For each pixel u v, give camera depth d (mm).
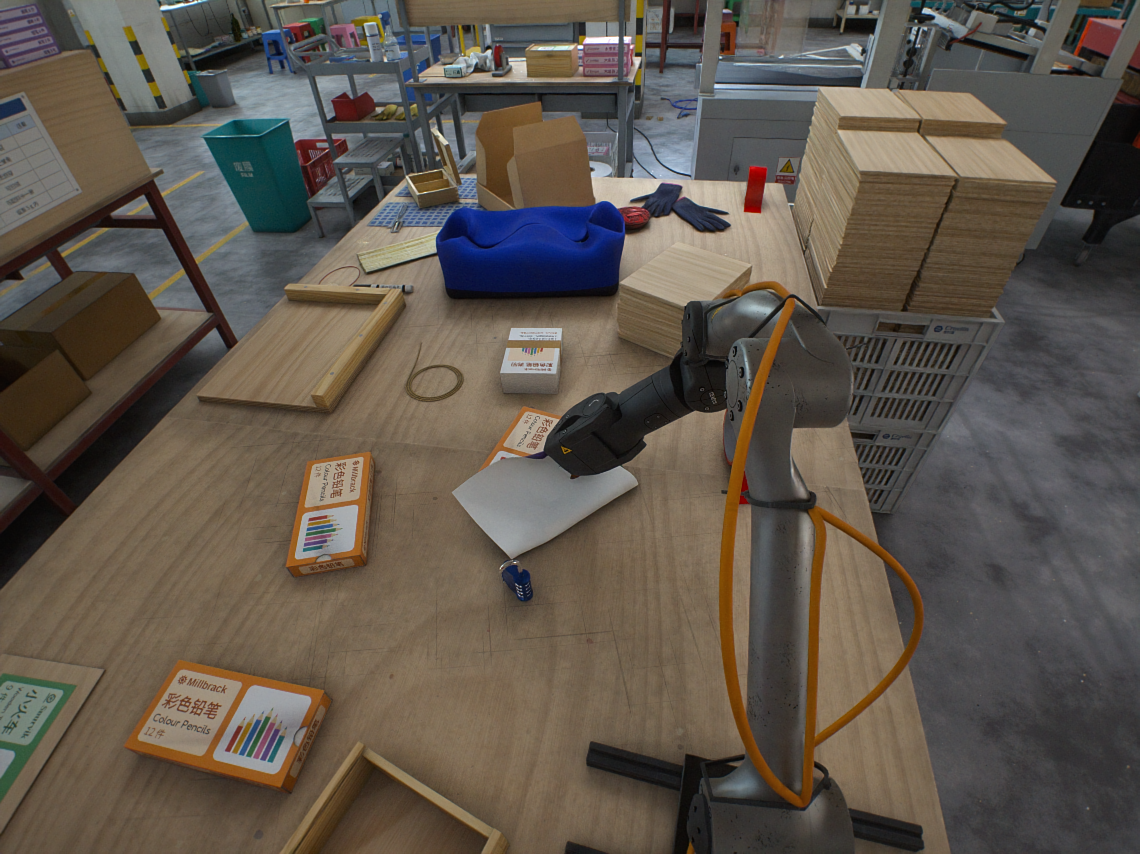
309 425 979
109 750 598
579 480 827
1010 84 2197
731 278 1049
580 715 616
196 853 528
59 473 1744
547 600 720
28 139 1525
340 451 929
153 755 572
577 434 721
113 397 1947
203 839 536
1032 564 1543
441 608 717
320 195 3177
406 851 524
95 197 1749
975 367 1289
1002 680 1319
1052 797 1133
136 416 2159
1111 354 2218
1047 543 1590
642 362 1073
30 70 1506
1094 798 1125
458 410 993
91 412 1891
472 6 2612
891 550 1600
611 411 705
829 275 1229
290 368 1078
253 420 994
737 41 7239
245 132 3211
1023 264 2770
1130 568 1515
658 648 669
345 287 1238
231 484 884
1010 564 1547
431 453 919
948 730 1246
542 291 1226
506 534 767
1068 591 1477
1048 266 2750
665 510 817
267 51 6777
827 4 7708
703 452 898
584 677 647
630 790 561
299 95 5969
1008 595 1479
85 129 1688
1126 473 1764
